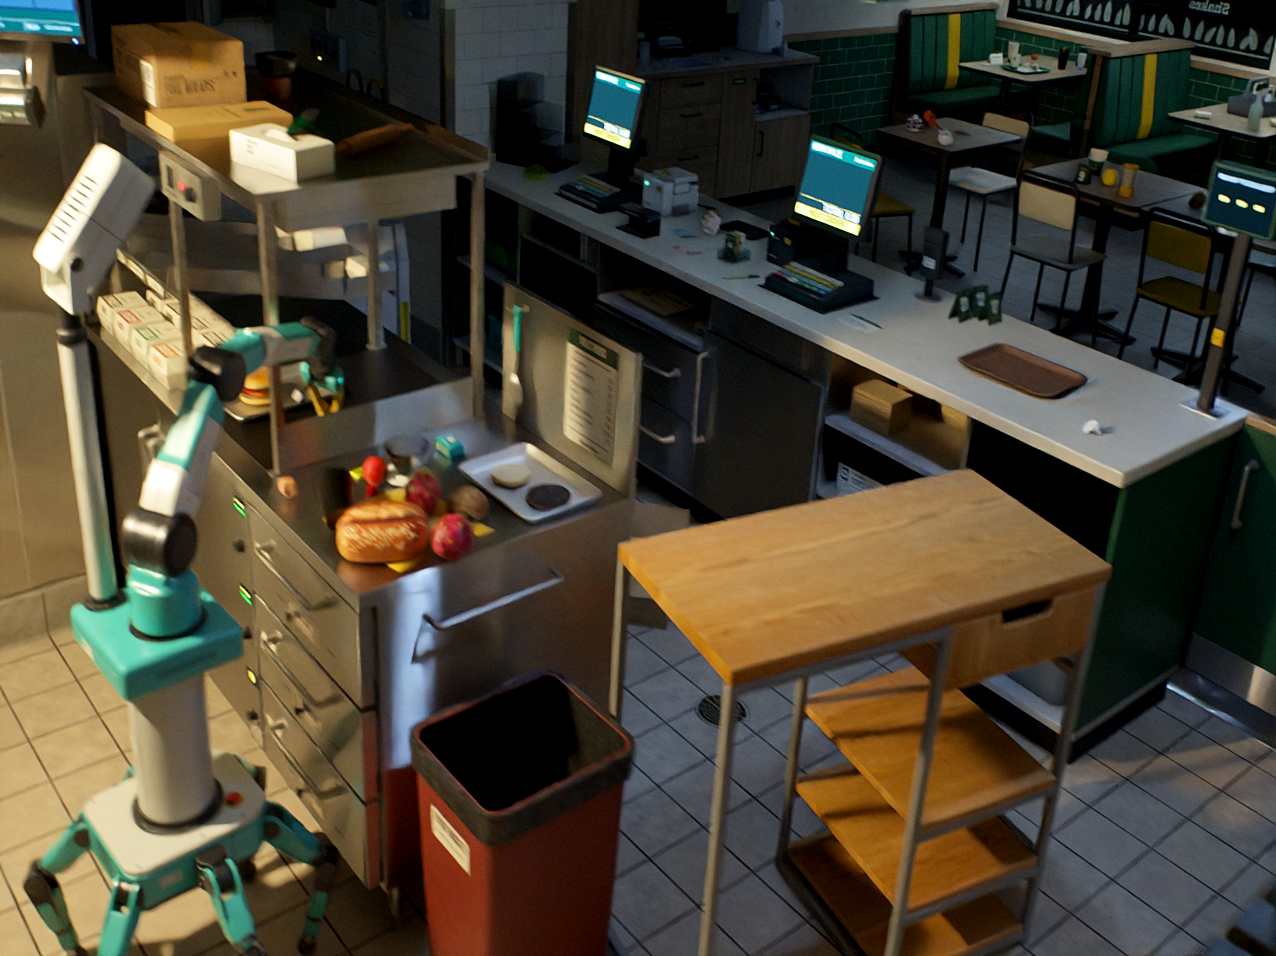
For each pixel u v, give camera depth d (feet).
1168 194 23.007
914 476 15.298
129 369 12.334
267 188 9.876
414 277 21.287
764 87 30.973
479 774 10.133
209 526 11.614
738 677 8.252
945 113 33.999
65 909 10.027
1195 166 31.117
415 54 19.821
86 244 8.286
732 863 11.674
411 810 10.243
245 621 11.332
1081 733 12.952
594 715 9.891
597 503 10.574
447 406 11.591
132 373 12.285
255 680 11.423
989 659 9.373
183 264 11.535
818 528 9.886
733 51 29.916
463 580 9.807
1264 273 28.373
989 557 9.667
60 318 8.490
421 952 10.569
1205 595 13.660
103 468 15.865
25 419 13.139
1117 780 13.025
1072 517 14.079
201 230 13.101
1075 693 10.045
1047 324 24.643
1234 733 13.827
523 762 10.416
